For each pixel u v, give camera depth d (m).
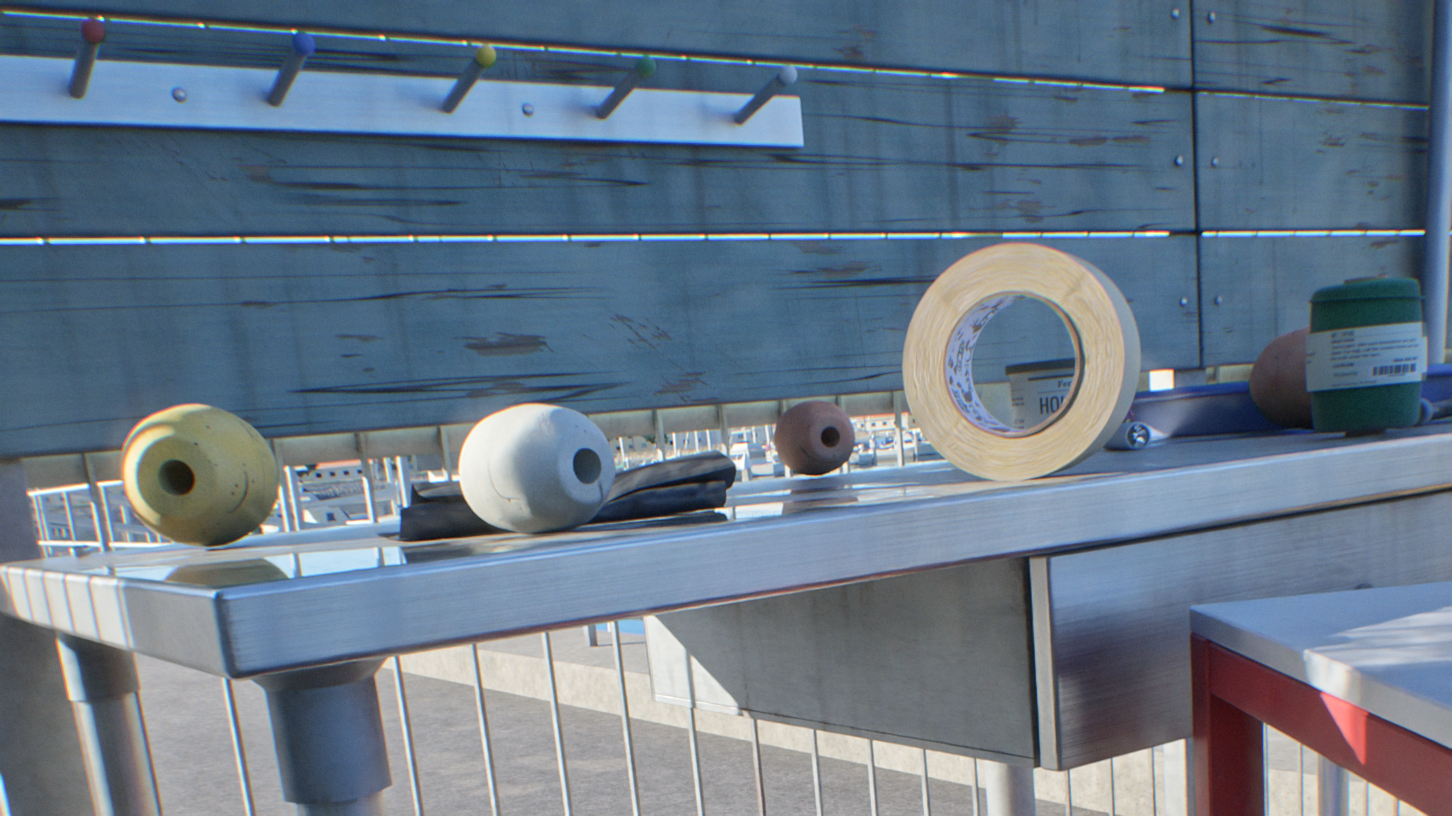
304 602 0.616
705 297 1.406
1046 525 0.839
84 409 1.127
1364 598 0.878
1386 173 1.931
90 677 1.078
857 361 1.513
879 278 1.513
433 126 1.234
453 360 1.280
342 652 0.628
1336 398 1.098
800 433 1.310
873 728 1.057
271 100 1.157
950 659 0.973
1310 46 1.819
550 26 1.285
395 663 1.393
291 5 1.167
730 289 1.420
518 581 0.667
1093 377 0.861
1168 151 1.712
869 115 1.480
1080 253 1.658
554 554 0.675
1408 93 1.934
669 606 0.713
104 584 0.769
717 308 1.415
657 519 0.829
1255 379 1.367
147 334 1.144
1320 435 1.224
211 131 1.149
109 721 1.092
